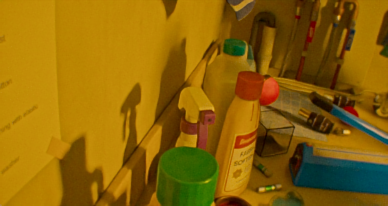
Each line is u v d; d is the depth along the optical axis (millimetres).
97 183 476
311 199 680
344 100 1033
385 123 1010
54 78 316
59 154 353
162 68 661
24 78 272
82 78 374
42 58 290
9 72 253
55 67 313
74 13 328
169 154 331
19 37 255
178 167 315
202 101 460
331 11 1132
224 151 612
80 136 399
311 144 702
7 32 240
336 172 689
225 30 1279
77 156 401
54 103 325
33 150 306
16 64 259
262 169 738
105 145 477
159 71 647
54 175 357
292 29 1170
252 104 582
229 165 617
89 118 412
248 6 548
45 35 287
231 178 629
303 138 884
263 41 1201
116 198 510
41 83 297
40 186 334
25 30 260
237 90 581
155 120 695
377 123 1004
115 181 525
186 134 501
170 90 757
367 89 1224
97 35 384
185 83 862
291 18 1180
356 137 917
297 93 1122
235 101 589
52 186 358
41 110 306
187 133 495
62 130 356
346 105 1031
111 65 439
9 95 258
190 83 866
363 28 1125
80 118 390
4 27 236
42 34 282
